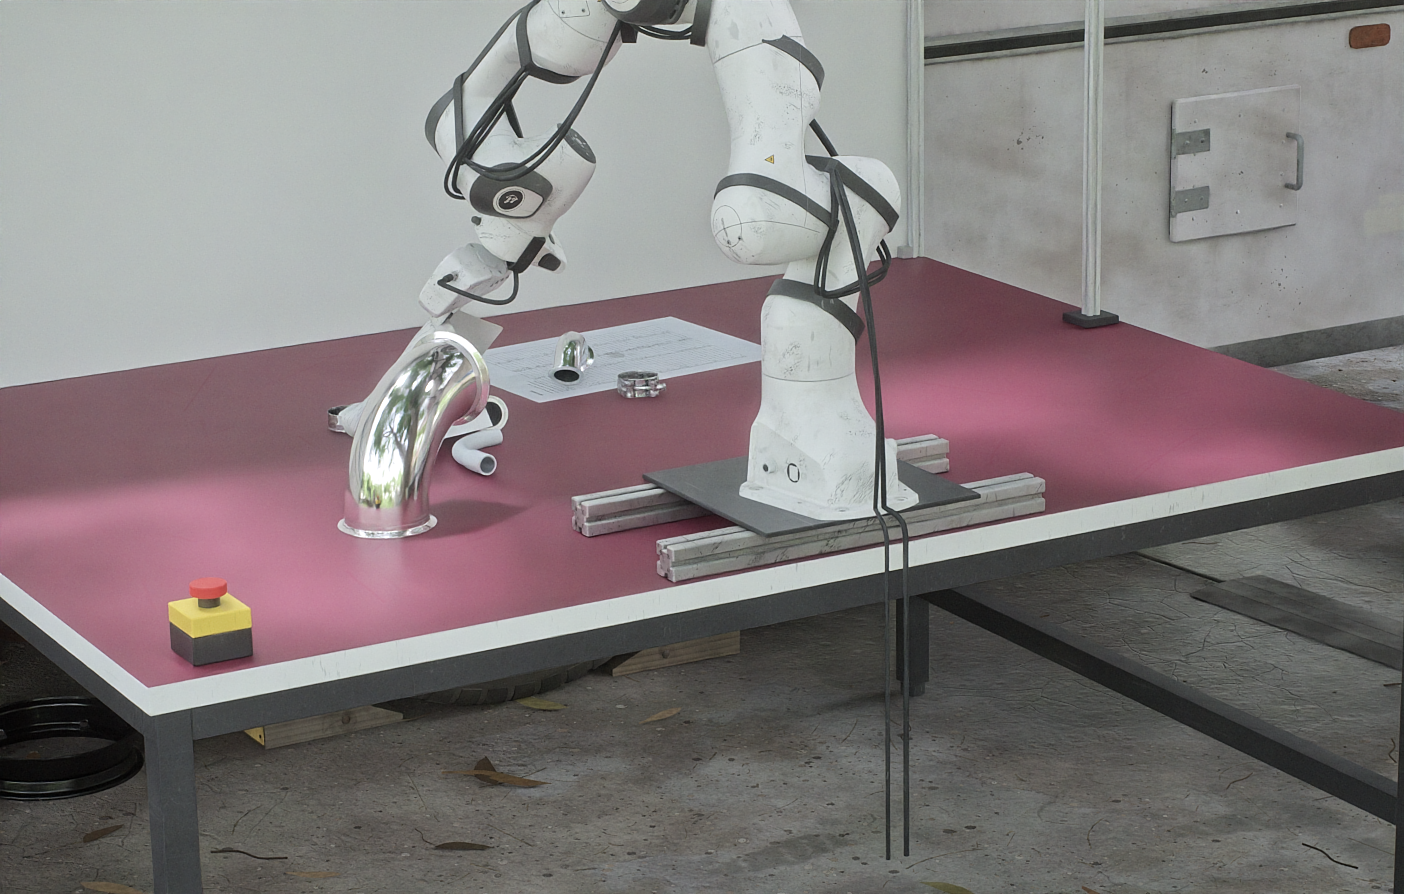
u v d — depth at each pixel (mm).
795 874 5008
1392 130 6300
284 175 5003
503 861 5074
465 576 4000
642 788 5343
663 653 5867
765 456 4121
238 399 4781
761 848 5104
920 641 5697
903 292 5325
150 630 3833
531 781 5365
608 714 5663
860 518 4042
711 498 4121
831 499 4044
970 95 5830
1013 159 5903
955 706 5670
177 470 4446
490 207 4357
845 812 5234
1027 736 5532
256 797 5336
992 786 5326
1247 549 6455
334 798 5326
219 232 4973
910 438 4380
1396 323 6497
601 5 4184
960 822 5188
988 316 5167
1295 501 4396
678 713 5662
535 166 4173
